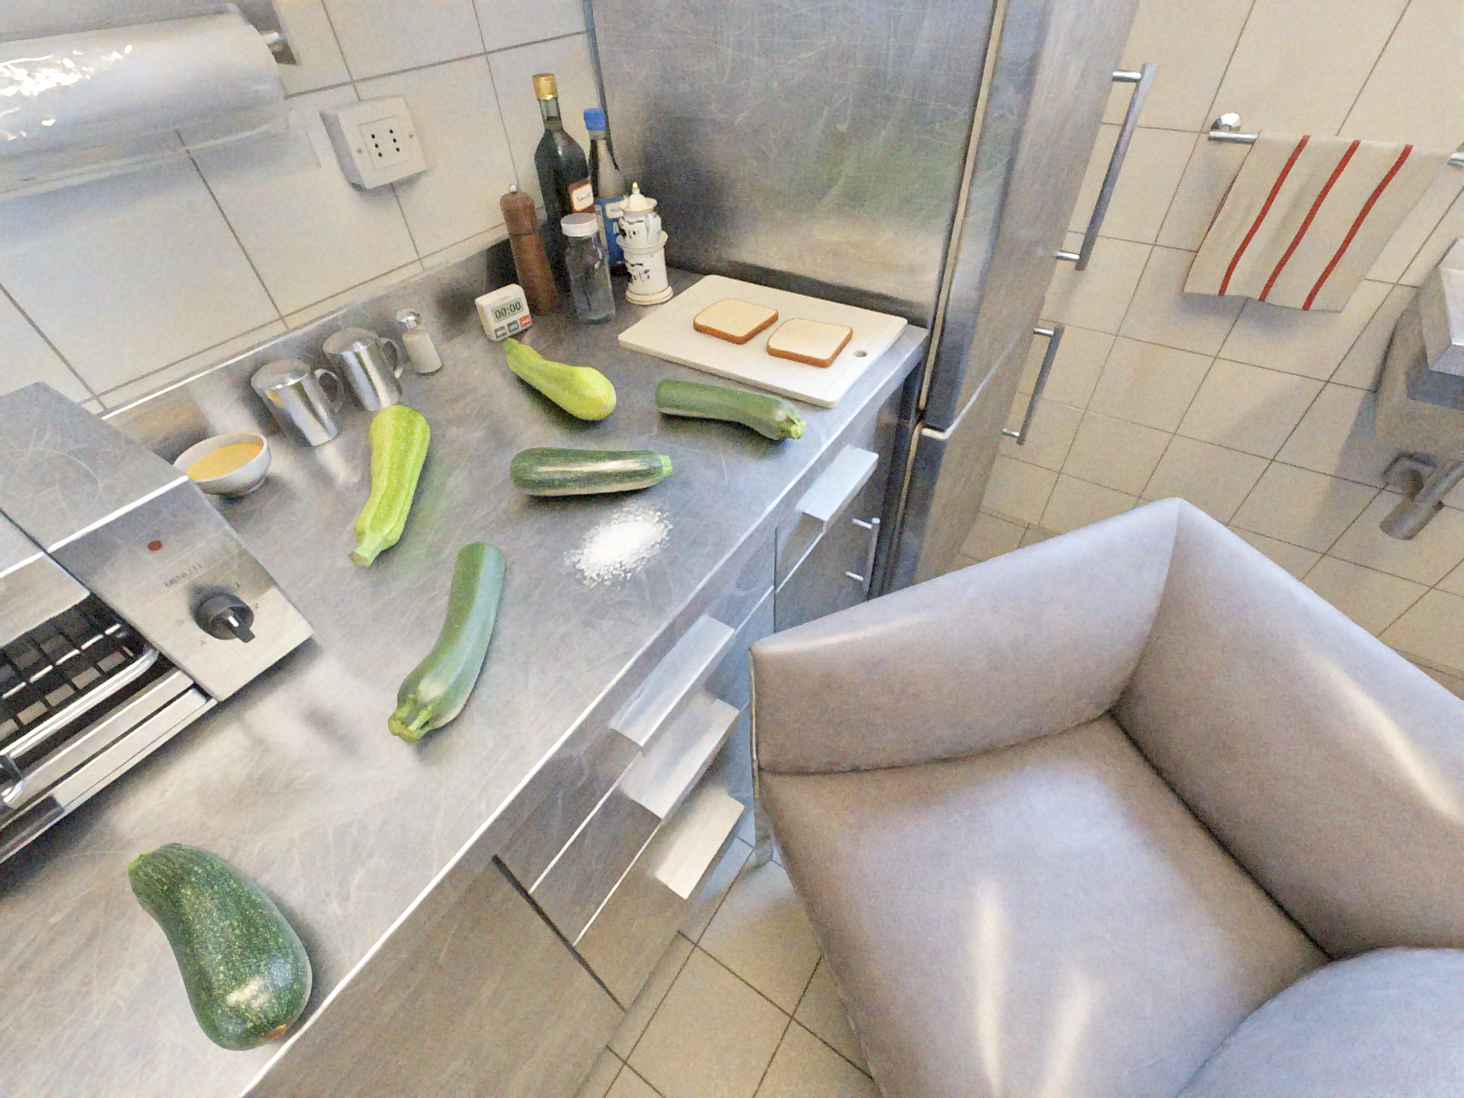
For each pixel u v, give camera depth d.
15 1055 0.369
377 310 0.854
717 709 0.814
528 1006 0.685
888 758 0.874
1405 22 0.997
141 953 0.404
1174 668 0.849
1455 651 1.508
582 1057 0.904
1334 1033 0.565
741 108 0.911
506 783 0.474
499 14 0.864
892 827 0.854
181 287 0.689
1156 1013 0.698
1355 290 1.159
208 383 0.726
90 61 0.509
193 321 0.709
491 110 0.903
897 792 0.892
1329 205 1.104
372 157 0.761
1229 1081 0.579
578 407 0.761
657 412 0.810
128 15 0.583
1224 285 1.257
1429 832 0.647
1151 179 1.282
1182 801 0.871
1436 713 0.681
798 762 0.895
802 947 1.177
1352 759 0.697
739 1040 1.084
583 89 1.016
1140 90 1.089
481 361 0.916
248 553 0.489
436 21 0.802
